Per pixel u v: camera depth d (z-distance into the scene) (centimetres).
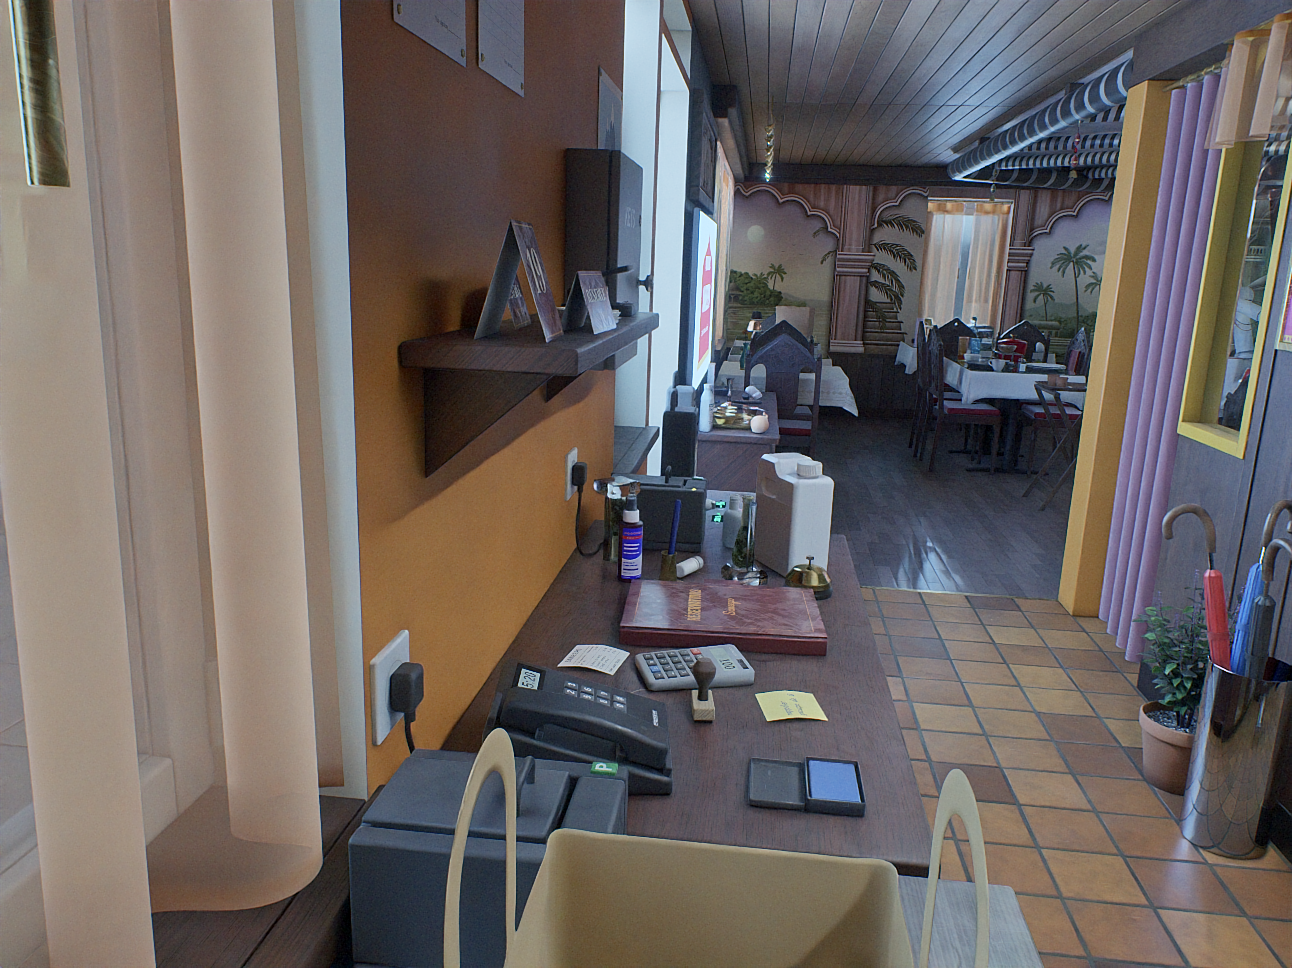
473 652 123.4
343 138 77.3
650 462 413.8
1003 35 385.9
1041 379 665.5
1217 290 311.7
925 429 734.3
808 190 912.2
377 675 89.5
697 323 418.2
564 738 103.3
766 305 940.2
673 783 105.3
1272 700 234.5
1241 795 240.9
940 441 829.3
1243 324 568.9
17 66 40.6
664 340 401.6
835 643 146.1
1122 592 374.0
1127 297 384.5
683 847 51.3
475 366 90.7
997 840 249.4
